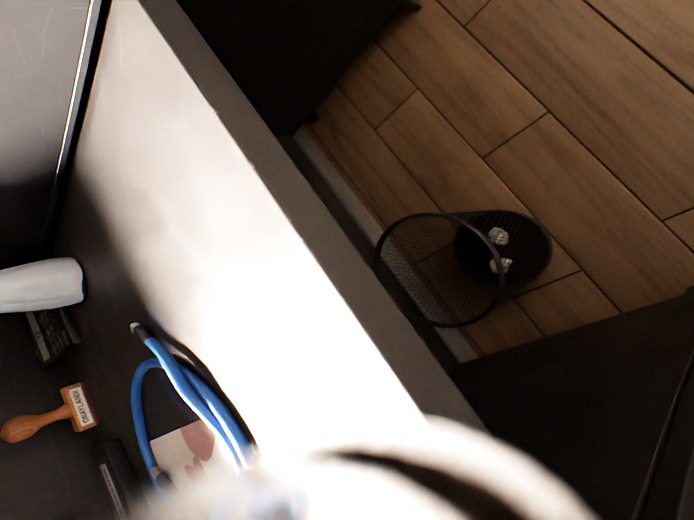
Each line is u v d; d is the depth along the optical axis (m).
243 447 0.236
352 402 0.173
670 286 0.730
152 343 0.285
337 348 0.172
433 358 0.169
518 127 0.839
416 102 0.979
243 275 0.207
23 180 0.335
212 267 0.227
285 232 0.178
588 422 0.358
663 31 0.665
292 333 0.190
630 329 0.600
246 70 0.873
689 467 0.247
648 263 0.743
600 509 0.241
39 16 0.225
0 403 0.509
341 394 0.177
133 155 0.263
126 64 0.242
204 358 0.258
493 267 0.904
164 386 0.316
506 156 0.867
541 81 0.793
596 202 0.776
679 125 0.676
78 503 0.492
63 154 0.326
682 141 0.677
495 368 0.747
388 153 1.063
